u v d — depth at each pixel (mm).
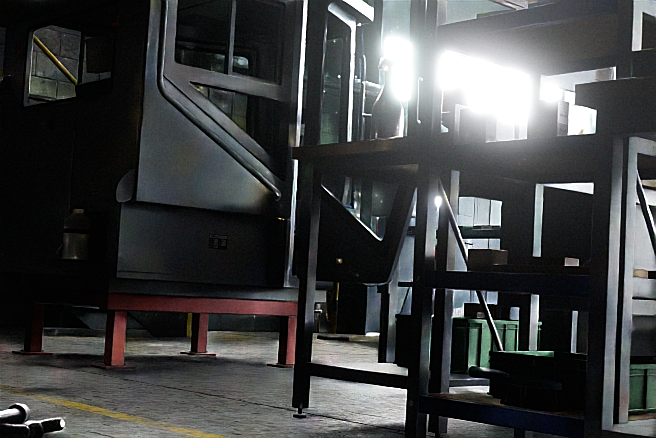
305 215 3435
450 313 2981
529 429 2419
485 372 2614
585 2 2411
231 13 4982
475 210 11847
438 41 2737
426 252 2704
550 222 3986
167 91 4726
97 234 4794
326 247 5066
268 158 5115
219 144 4849
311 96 5215
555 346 7771
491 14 2718
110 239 4735
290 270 5224
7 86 5618
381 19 10837
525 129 3181
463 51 2826
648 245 3832
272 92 5138
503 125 3108
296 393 3390
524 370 2644
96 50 5302
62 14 5264
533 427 2412
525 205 3046
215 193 4900
